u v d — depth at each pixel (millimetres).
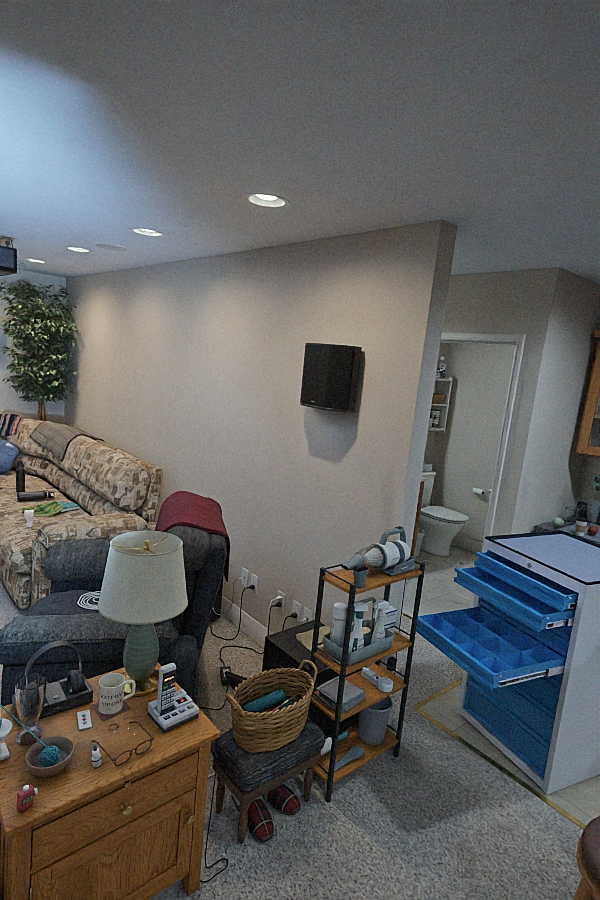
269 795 2200
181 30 1104
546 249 2598
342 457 2756
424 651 3492
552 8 941
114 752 1608
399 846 2073
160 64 1242
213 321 3663
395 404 2474
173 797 1691
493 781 2448
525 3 934
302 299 2944
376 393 2560
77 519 3465
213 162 1836
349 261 2661
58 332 6053
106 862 1577
